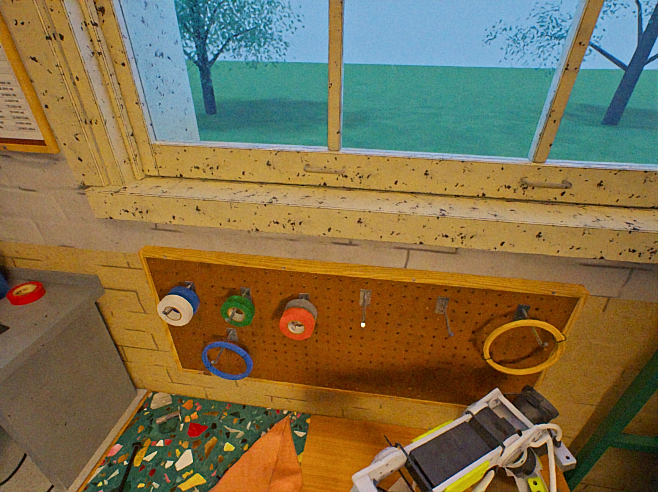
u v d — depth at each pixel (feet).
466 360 2.369
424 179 2.008
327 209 1.884
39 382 2.244
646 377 2.123
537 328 2.135
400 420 2.993
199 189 2.085
